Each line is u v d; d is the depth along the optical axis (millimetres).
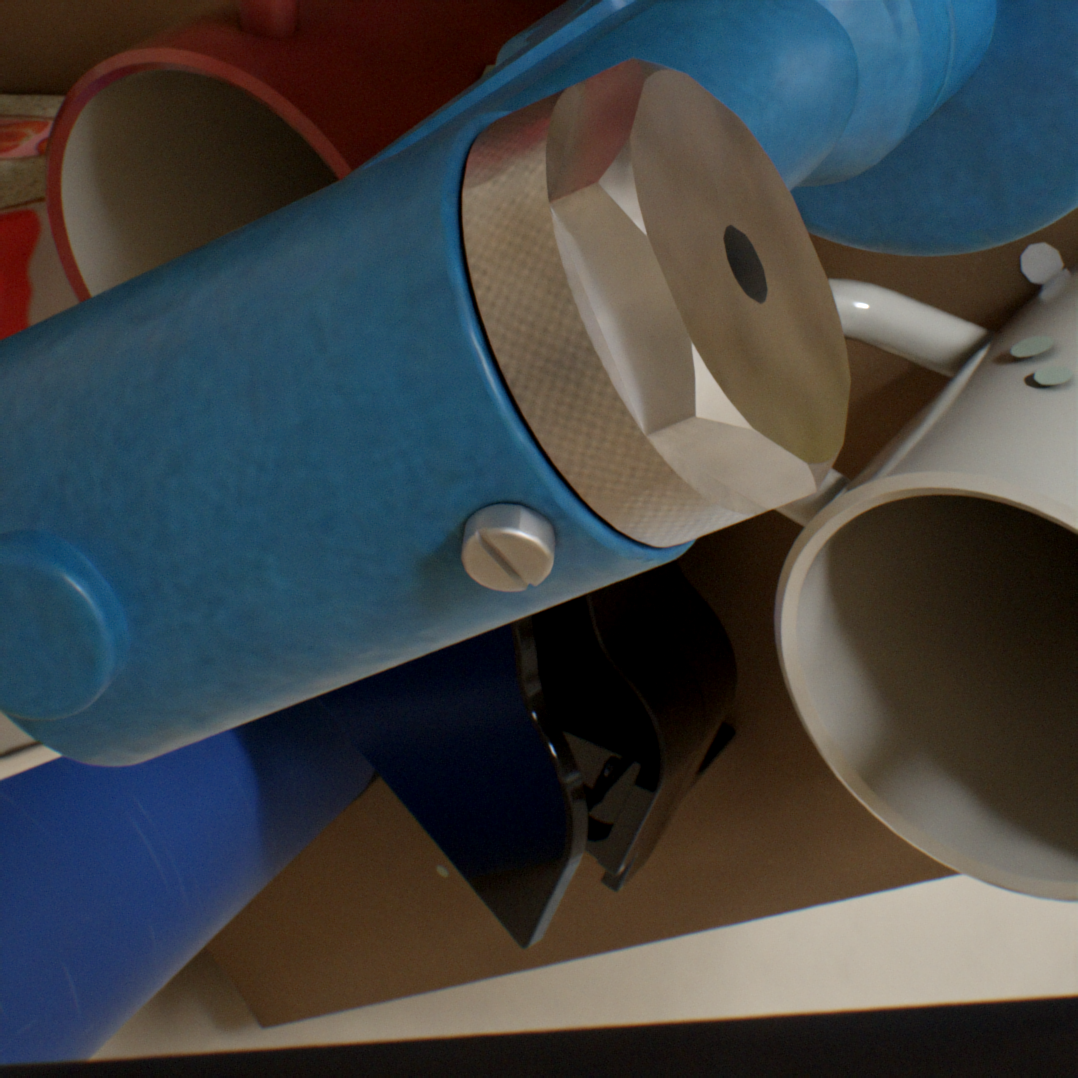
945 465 416
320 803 620
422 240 211
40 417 227
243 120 535
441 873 669
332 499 214
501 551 209
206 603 221
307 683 229
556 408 207
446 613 221
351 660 226
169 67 465
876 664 464
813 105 298
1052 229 496
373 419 211
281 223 225
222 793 590
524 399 207
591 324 205
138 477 220
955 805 455
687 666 538
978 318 513
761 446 210
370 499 213
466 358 207
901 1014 93
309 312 215
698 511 213
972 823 452
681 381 204
